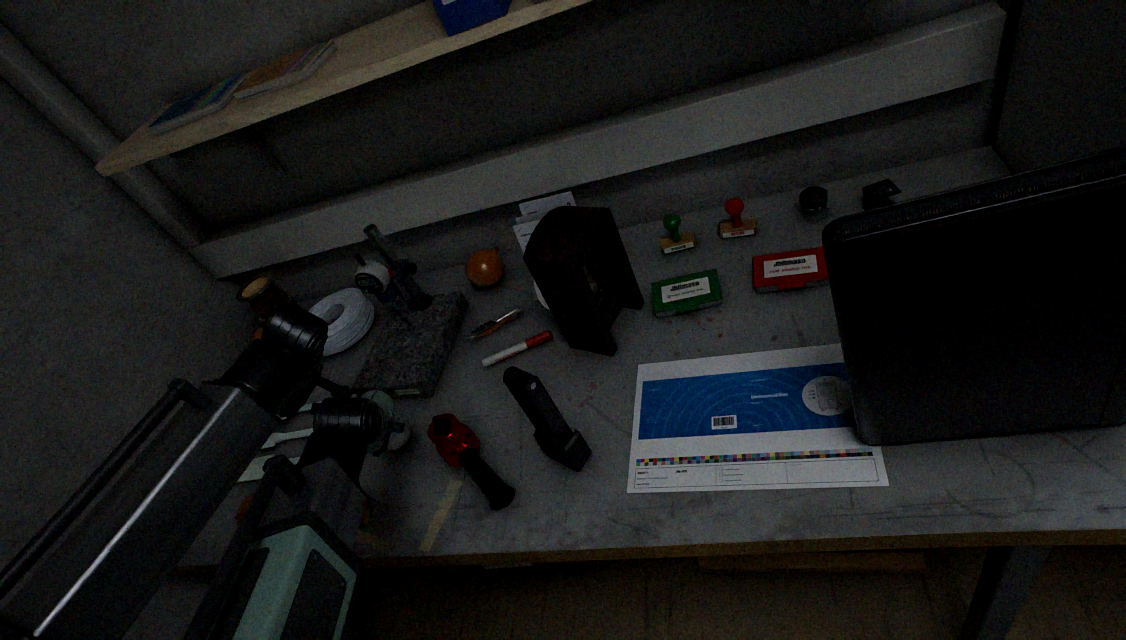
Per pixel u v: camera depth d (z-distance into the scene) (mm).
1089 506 615
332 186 1271
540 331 1090
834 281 543
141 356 1256
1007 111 924
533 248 887
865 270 527
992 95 990
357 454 652
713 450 806
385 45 869
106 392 1180
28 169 1120
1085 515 611
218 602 446
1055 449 660
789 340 882
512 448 932
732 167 1139
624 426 885
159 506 558
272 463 562
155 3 1022
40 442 1066
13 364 1048
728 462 786
